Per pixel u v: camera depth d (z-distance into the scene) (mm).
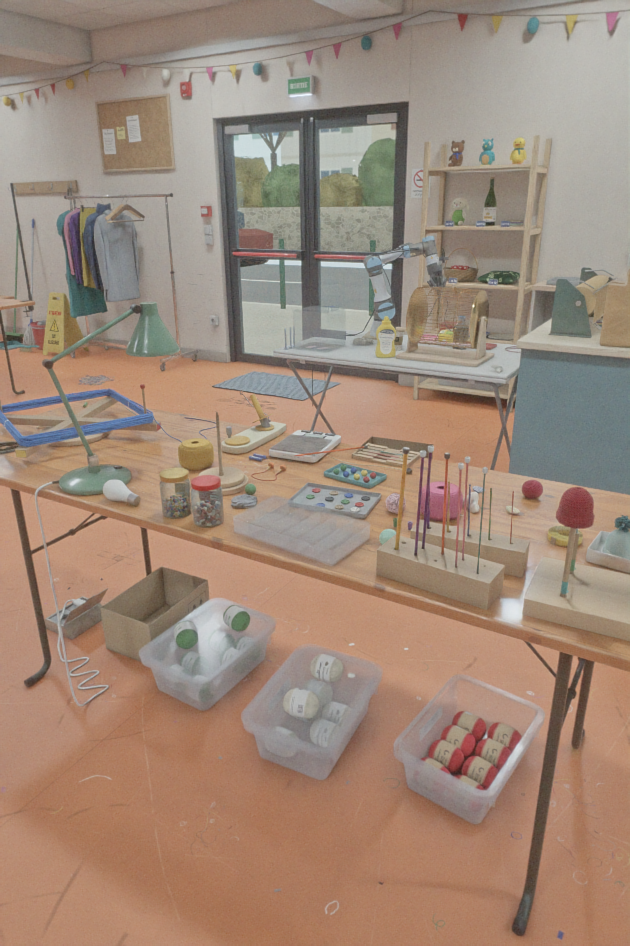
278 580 2790
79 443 2084
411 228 5189
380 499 1680
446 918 1473
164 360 6203
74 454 2012
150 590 2534
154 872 1584
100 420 2135
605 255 4569
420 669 2251
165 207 5900
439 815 1718
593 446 2791
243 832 1680
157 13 5597
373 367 3205
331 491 1712
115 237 6277
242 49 5383
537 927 1452
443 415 4863
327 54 5082
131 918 1483
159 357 6808
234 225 6075
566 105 4400
